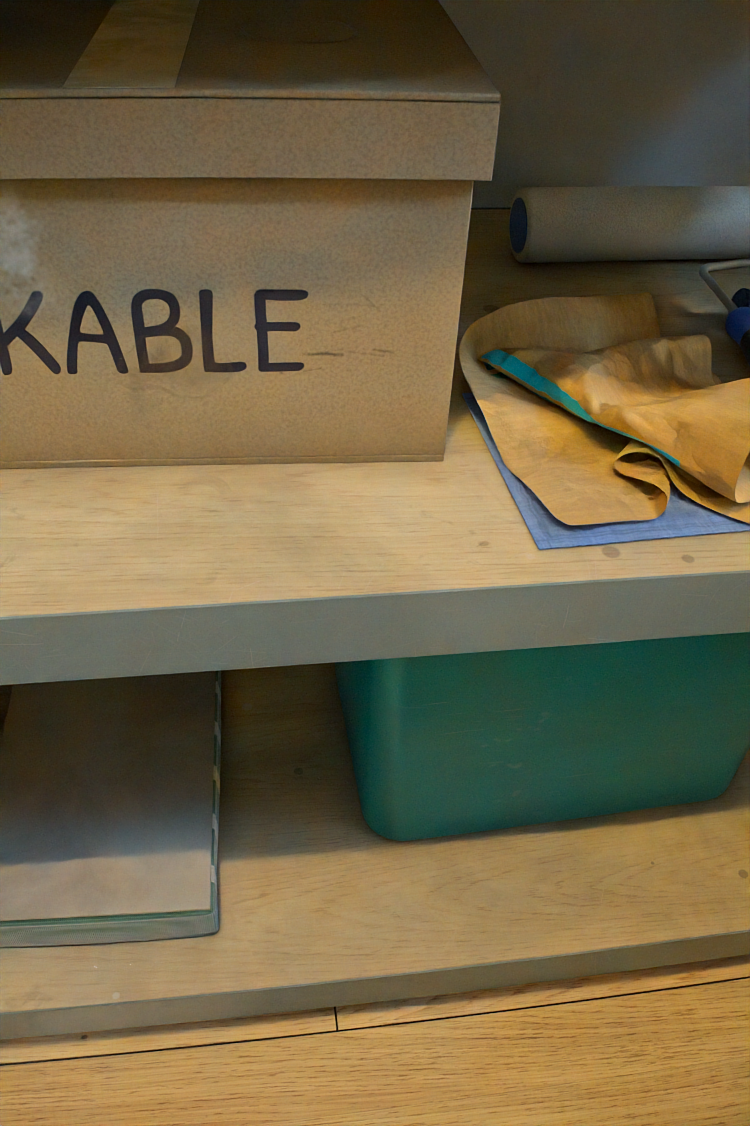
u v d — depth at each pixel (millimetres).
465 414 593
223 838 839
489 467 552
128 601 458
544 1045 812
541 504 525
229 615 462
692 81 819
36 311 471
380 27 502
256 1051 799
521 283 737
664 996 848
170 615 457
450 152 429
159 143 416
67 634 456
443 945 773
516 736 760
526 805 835
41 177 421
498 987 793
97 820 792
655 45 795
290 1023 818
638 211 735
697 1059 806
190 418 521
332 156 426
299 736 927
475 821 839
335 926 782
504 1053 806
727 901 811
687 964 871
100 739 854
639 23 781
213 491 525
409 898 804
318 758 909
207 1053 796
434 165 432
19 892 739
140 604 457
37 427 516
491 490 536
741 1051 812
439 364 511
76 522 500
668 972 865
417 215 455
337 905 796
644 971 865
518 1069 796
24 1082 770
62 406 509
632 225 736
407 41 480
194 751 849
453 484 538
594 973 801
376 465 549
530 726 754
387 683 702
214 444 533
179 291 471
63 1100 761
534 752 780
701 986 855
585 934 784
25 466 532
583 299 650
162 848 775
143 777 826
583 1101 778
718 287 691
